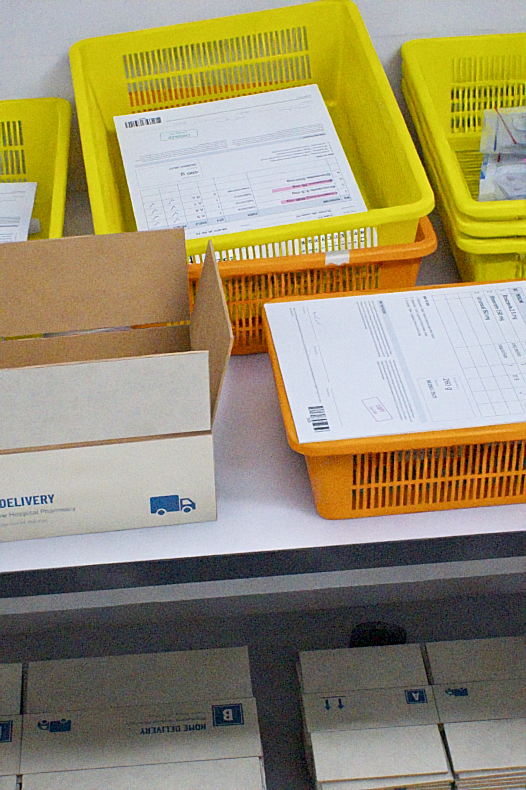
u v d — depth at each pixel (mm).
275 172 1744
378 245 1603
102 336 1533
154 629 2154
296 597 2282
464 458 1407
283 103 1841
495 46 1894
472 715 1928
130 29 1865
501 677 1977
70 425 1373
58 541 1427
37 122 1885
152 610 2273
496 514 1439
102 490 1413
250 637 2136
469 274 1651
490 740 1896
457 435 1378
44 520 1422
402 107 1939
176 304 1528
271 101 1846
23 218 1817
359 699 1954
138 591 1460
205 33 1852
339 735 1909
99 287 1514
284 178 1734
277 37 1884
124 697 1977
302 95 1849
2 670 2020
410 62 1841
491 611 2163
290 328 1511
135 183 1751
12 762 1899
